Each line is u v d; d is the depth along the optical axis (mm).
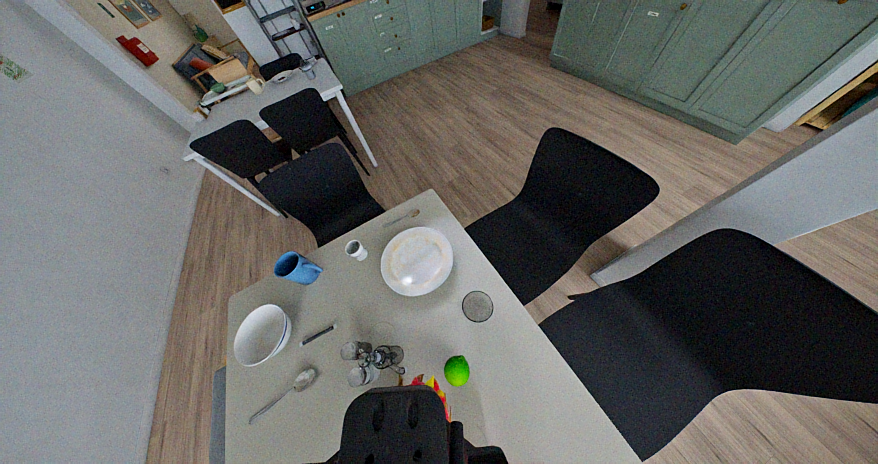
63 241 1174
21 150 1164
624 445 341
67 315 1060
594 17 1793
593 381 619
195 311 1507
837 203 380
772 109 1212
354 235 673
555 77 2313
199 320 1461
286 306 584
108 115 1766
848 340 345
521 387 408
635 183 562
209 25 4125
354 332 517
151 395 1208
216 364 1275
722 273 480
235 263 1681
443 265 552
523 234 922
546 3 3697
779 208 455
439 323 496
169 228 1833
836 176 368
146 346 1308
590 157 643
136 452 1040
